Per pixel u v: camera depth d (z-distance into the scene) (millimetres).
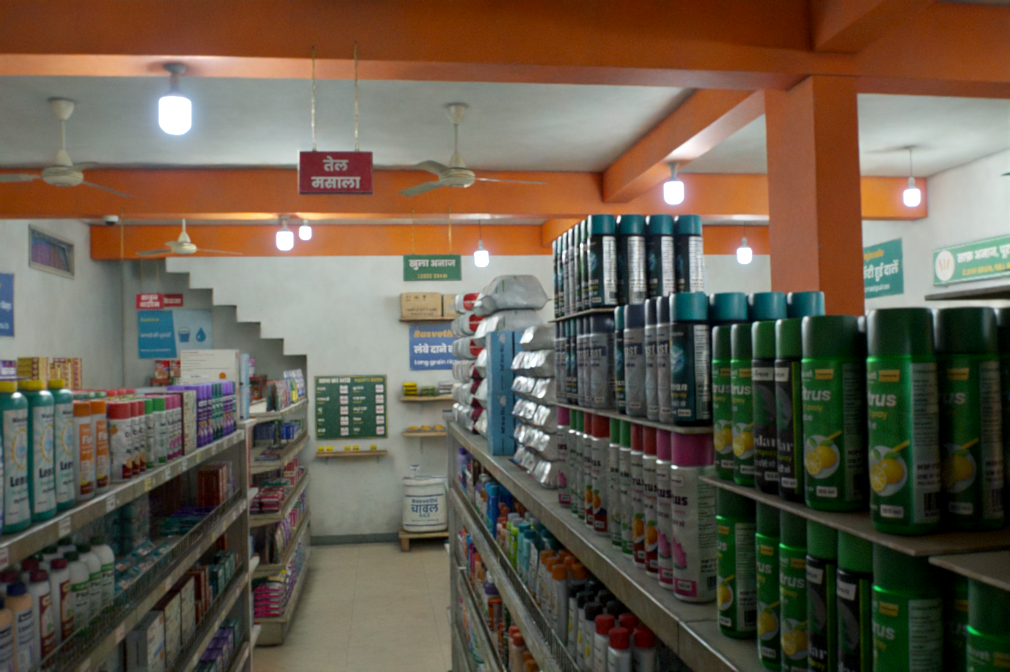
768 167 3929
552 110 5143
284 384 6395
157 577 2573
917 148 6231
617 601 1658
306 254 9077
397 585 7321
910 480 620
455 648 4447
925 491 619
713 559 1073
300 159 3184
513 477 2270
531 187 6770
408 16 3286
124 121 5141
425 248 9253
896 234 7700
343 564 8131
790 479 782
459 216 6806
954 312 637
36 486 1729
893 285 7756
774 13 3495
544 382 2087
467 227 9322
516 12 3345
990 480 627
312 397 9048
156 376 9543
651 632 1474
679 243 1522
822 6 3411
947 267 6963
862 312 3515
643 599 1124
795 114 3660
